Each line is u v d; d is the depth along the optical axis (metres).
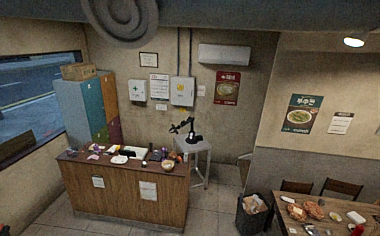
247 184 2.808
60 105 2.717
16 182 2.266
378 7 0.566
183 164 2.365
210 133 3.597
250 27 0.683
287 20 0.626
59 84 2.571
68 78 2.606
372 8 0.570
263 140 2.461
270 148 2.489
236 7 0.612
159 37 2.989
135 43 0.652
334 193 2.650
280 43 1.954
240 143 3.595
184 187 2.085
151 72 3.254
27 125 4.967
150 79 3.304
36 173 2.505
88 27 3.083
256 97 3.173
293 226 1.859
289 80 2.097
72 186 2.357
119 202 2.358
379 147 2.279
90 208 2.497
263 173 2.681
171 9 0.646
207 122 3.507
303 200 2.163
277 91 2.167
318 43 1.906
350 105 2.118
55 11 0.726
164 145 3.873
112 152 2.517
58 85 2.580
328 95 2.105
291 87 2.125
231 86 3.154
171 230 2.443
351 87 2.038
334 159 2.426
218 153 3.765
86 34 3.136
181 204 2.209
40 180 2.576
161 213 2.331
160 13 0.666
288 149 2.456
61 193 2.974
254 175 2.719
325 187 2.399
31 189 2.463
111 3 0.582
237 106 3.290
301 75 2.056
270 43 2.796
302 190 2.295
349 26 0.627
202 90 3.258
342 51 1.908
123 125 3.810
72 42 2.895
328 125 2.250
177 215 2.303
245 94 3.179
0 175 2.094
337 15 0.592
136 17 0.586
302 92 2.131
